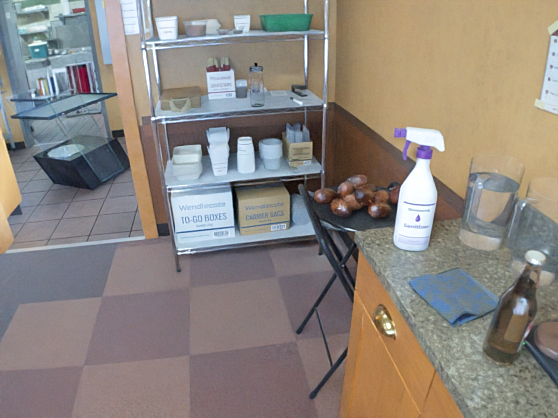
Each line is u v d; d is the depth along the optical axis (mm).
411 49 1449
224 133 2250
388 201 1418
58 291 2195
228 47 2216
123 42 2093
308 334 1869
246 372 1682
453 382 579
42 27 6358
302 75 2357
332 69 2366
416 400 732
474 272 819
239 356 1764
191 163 2214
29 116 2902
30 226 2892
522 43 887
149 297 2144
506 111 990
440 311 707
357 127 2114
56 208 3148
